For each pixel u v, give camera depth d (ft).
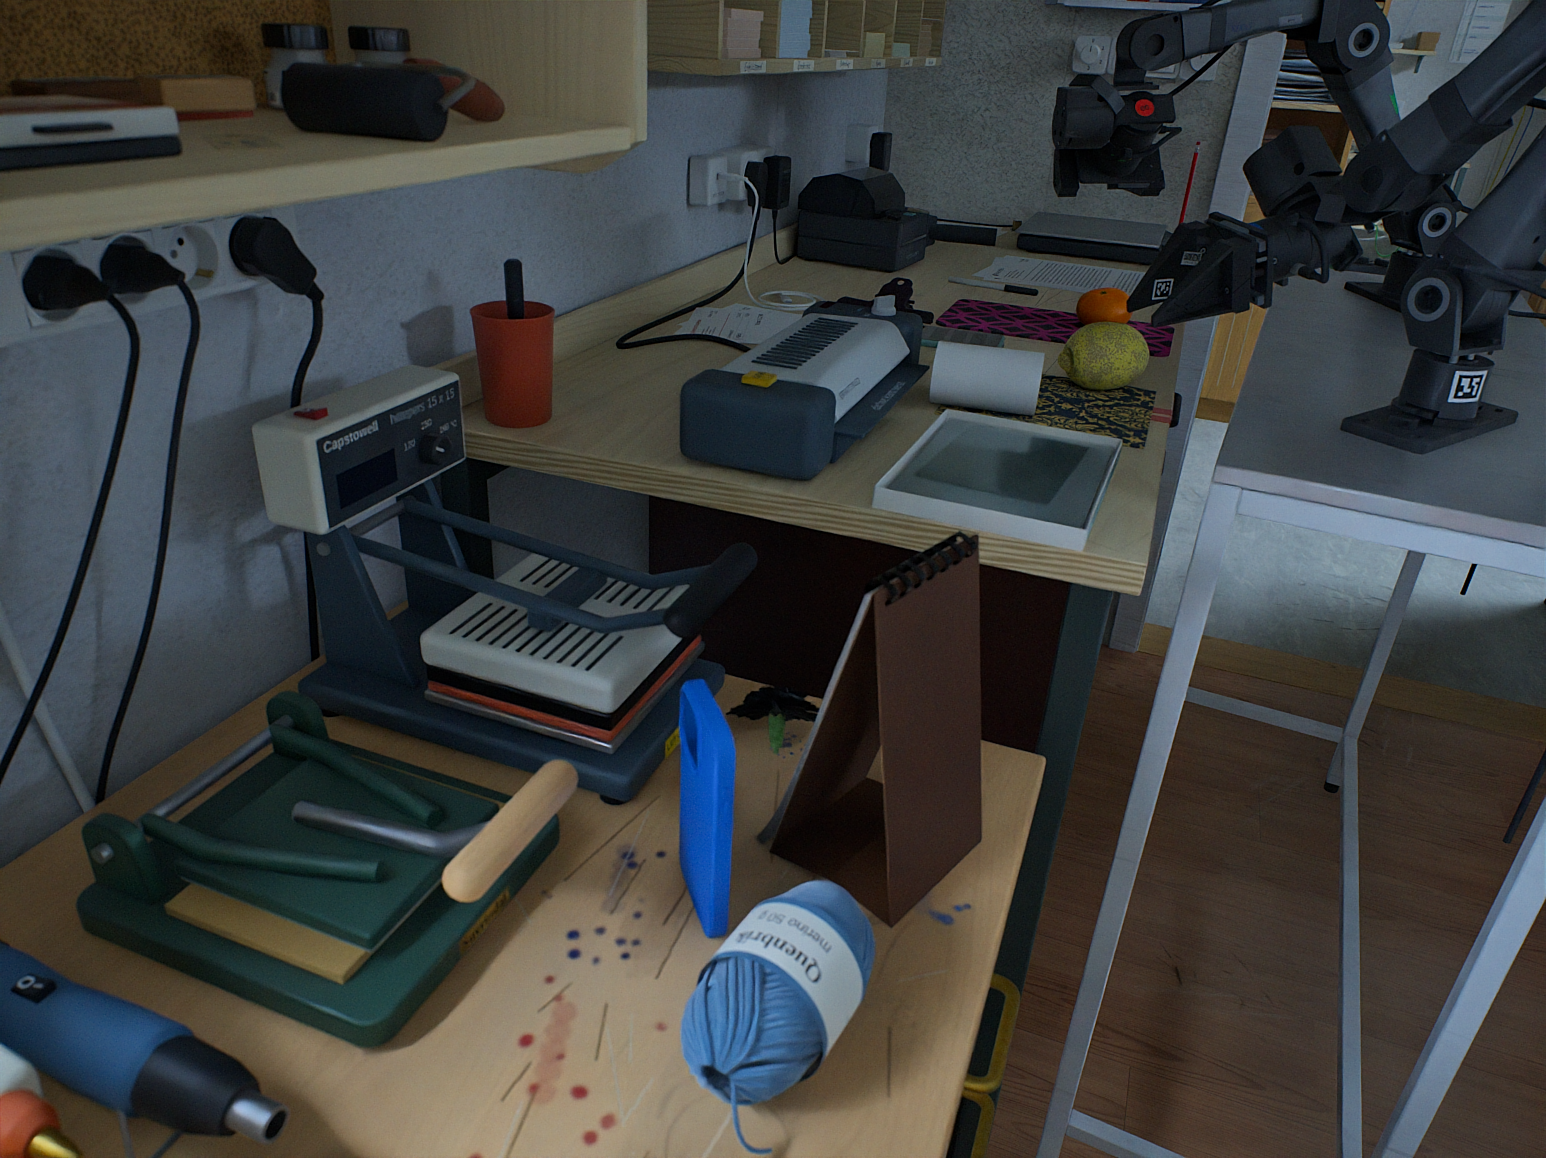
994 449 3.119
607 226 4.049
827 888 1.943
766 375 2.861
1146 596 7.796
